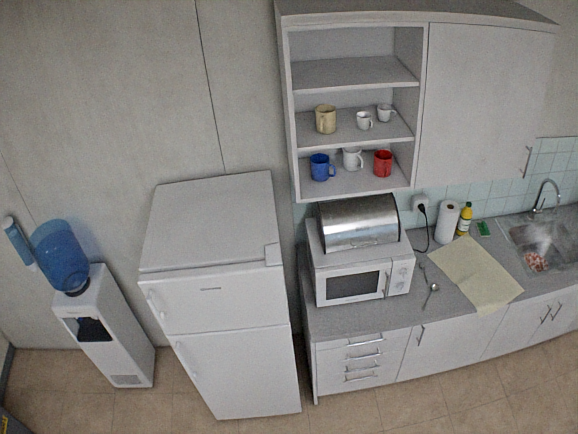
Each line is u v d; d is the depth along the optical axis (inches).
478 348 89.35
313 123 65.64
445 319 74.42
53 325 103.86
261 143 73.70
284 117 70.57
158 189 73.89
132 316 98.50
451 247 86.20
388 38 61.27
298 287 100.94
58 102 62.50
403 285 74.46
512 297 74.17
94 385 102.91
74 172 72.43
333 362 82.73
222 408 88.88
